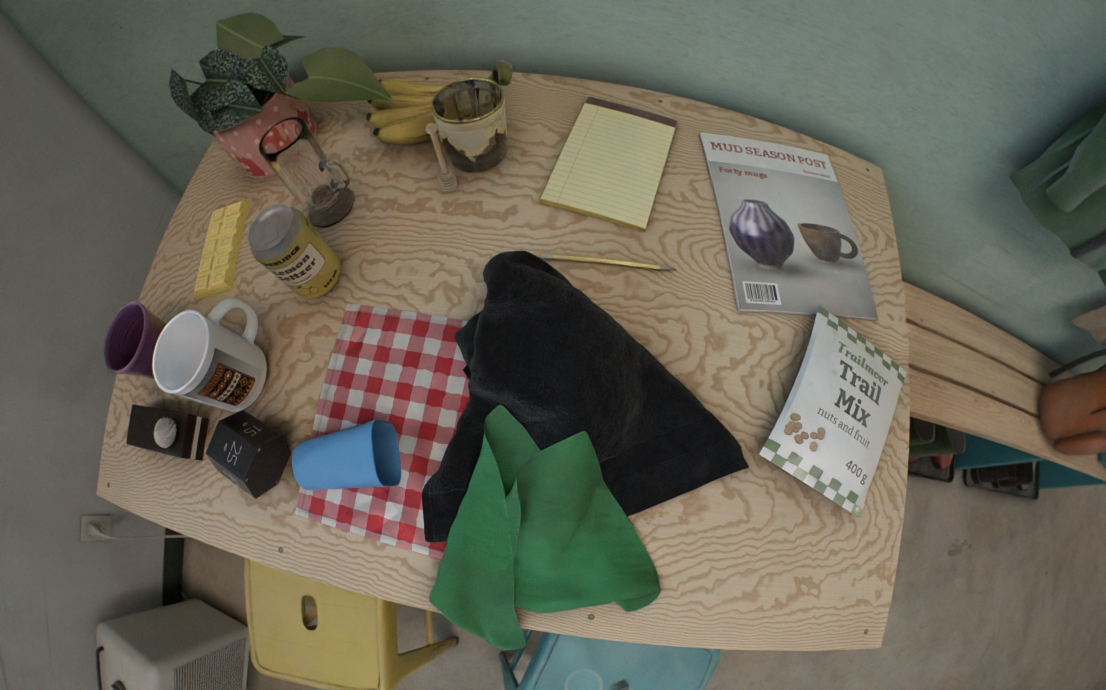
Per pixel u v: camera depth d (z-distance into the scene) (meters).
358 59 0.358
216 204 0.479
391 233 0.479
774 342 0.481
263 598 0.695
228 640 0.963
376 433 0.440
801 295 0.485
